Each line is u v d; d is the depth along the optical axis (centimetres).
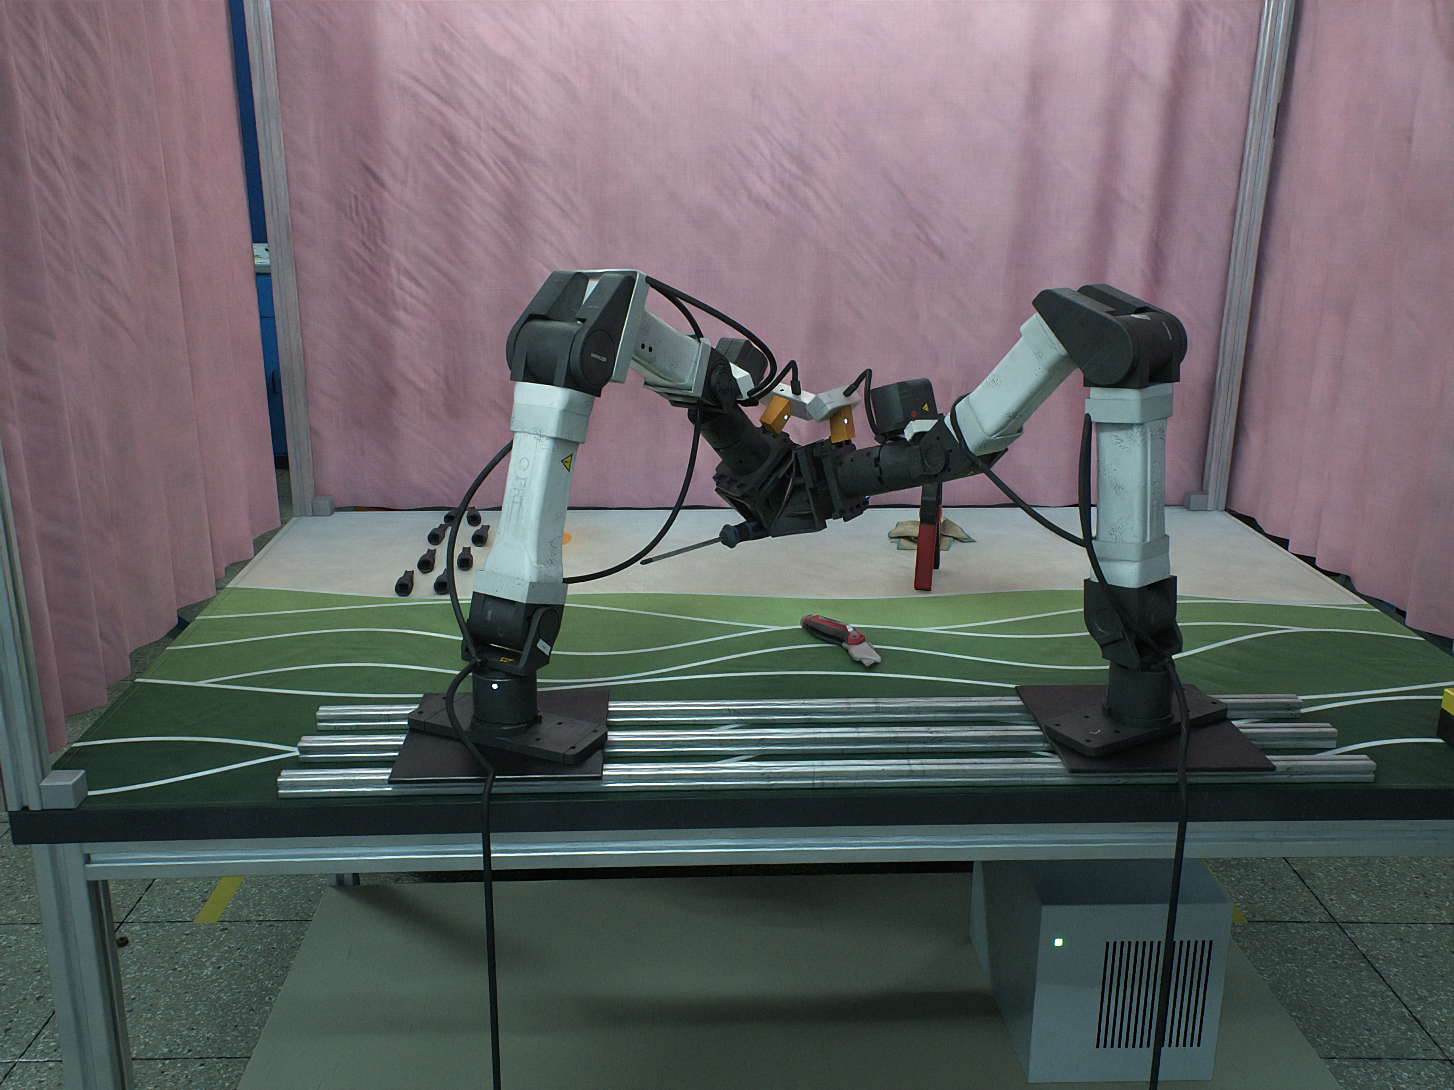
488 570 127.8
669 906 224.3
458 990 202.2
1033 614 171.9
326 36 198.3
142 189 158.5
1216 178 210.0
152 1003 236.7
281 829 122.3
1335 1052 226.6
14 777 119.7
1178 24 202.7
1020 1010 186.7
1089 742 127.1
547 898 226.5
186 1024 231.2
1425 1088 218.7
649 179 204.5
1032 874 182.8
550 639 127.8
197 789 124.6
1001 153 206.2
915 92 203.6
